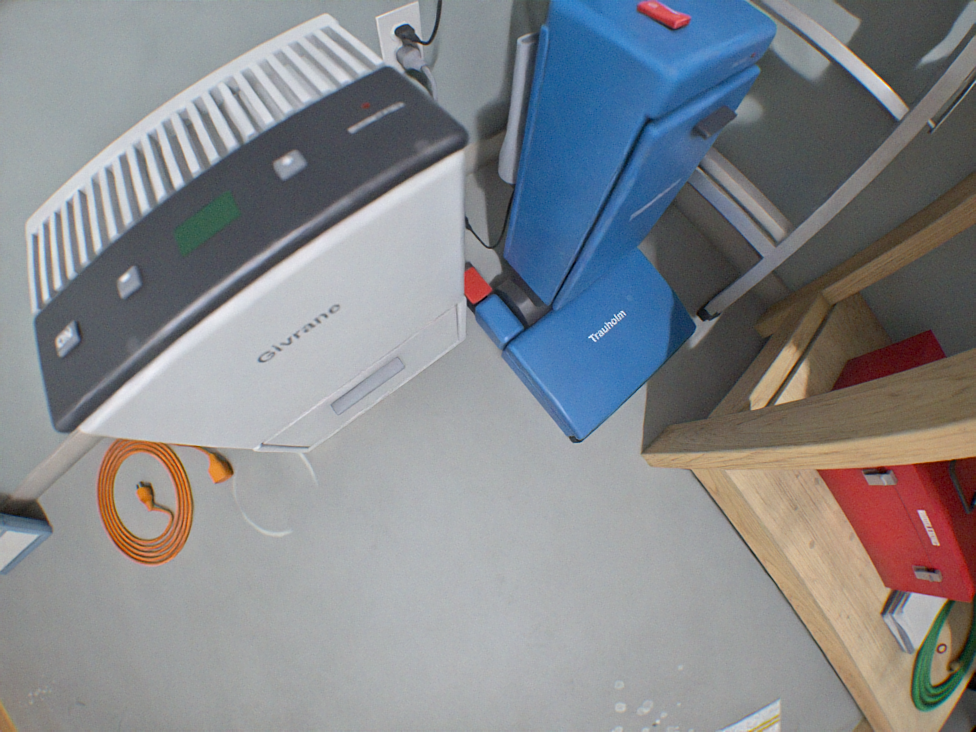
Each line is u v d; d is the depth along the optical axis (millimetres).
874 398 253
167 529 642
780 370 535
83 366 201
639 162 281
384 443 728
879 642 330
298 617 604
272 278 250
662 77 212
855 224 516
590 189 350
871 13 294
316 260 264
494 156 936
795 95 492
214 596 608
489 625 606
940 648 281
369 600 623
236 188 245
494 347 791
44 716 393
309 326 328
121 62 289
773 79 510
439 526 675
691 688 527
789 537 430
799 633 541
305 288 281
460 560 652
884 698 276
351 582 635
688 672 543
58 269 227
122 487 676
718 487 517
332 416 599
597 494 690
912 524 300
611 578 631
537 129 358
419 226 318
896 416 209
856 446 241
